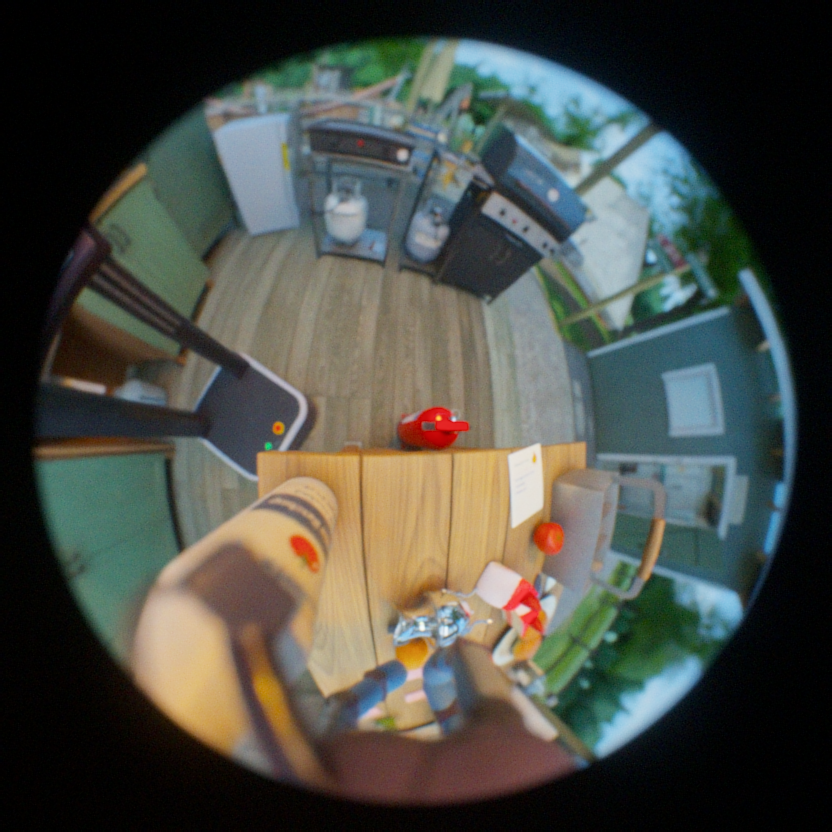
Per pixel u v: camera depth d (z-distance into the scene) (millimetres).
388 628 155
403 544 191
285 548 59
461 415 1243
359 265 1066
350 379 1002
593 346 2666
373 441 1021
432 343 1213
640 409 1535
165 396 538
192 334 283
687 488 1387
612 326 3499
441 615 138
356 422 996
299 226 898
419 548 197
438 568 203
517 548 258
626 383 1731
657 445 1271
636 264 1903
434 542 204
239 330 765
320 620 141
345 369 995
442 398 1201
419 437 518
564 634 2111
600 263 2244
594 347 2700
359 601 163
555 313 2068
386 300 1119
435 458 214
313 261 945
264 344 828
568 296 2502
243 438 579
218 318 704
